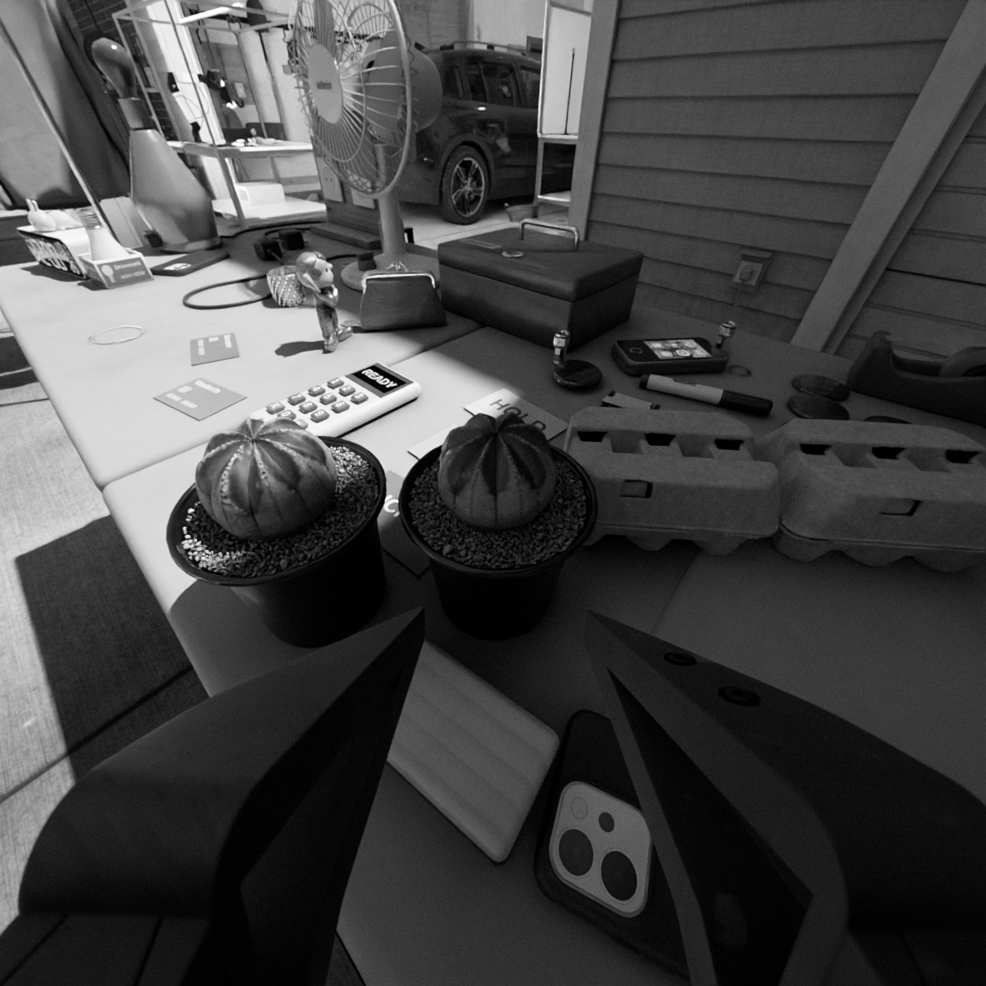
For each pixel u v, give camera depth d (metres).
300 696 0.063
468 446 0.184
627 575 0.281
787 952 0.061
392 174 0.673
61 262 0.751
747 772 0.052
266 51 4.856
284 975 0.059
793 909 0.064
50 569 1.144
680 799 0.076
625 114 1.747
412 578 0.276
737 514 0.252
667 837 0.072
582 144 1.885
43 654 0.966
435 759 0.170
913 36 1.182
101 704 0.887
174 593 0.266
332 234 1.002
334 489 0.206
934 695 0.224
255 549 0.187
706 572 0.283
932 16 1.150
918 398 0.443
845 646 0.244
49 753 0.819
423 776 0.166
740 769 0.054
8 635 1.000
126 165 1.710
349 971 0.616
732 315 1.843
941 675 0.232
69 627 1.018
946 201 1.426
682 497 0.248
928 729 0.211
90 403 0.435
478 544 0.193
